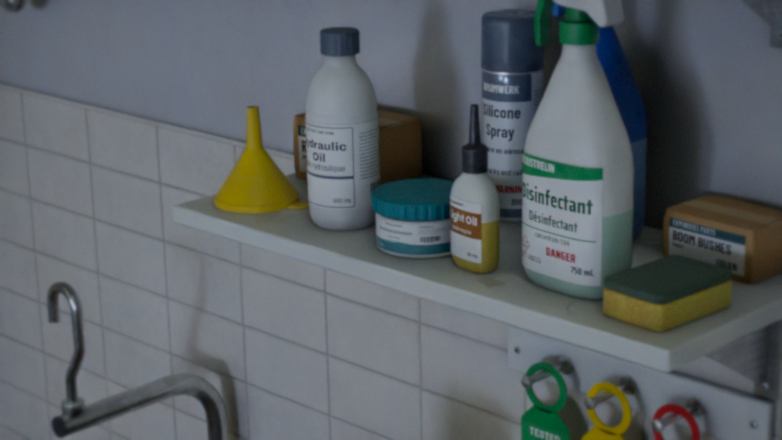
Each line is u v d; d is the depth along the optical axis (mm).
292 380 2050
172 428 2260
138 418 2314
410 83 1797
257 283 2057
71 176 2300
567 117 1369
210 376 2170
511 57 1576
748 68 1490
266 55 1956
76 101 2254
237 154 2029
